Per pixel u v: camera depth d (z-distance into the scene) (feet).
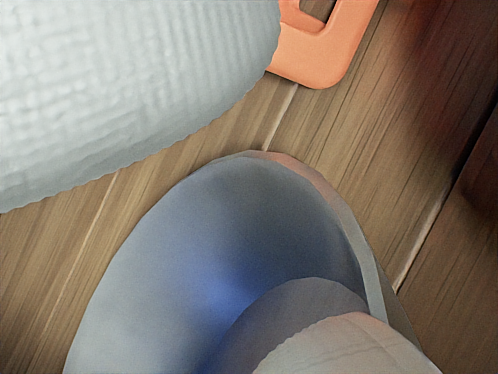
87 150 0.274
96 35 0.265
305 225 0.631
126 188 0.900
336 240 0.599
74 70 0.265
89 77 0.267
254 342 0.691
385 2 0.706
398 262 0.637
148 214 0.704
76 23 0.262
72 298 0.922
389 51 0.691
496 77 0.615
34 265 0.992
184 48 0.276
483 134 0.613
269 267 0.683
